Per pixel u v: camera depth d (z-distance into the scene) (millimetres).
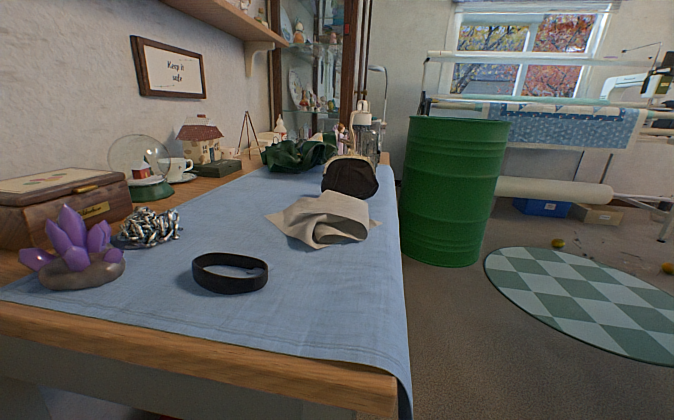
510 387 976
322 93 2092
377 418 859
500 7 2649
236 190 535
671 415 909
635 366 1083
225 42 828
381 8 2859
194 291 248
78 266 238
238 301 239
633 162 2917
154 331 205
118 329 206
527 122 2063
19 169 387
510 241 2099
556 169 3068
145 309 225
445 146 1492
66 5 422
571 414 897
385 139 3285
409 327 1223
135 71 547
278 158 691
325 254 320
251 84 1009
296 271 284
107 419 563
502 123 1436
